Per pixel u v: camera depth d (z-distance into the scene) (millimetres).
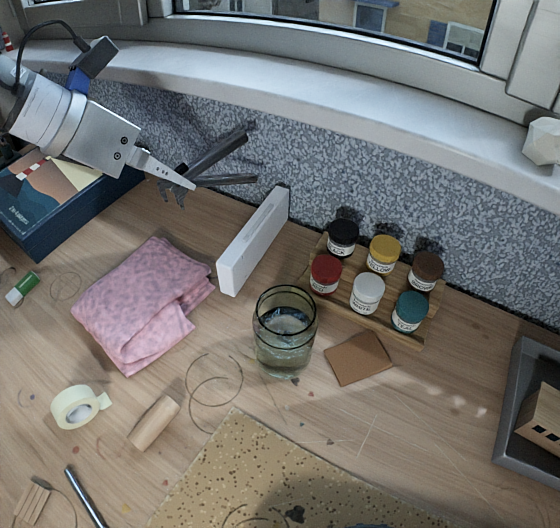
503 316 458
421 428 358
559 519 272
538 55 305
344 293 480
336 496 309
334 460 338
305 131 486
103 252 538
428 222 471
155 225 581
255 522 292
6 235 564
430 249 498
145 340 409
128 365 400
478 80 381
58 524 273
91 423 355
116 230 573
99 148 323
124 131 337
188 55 524
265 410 378
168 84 477
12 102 245
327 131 465
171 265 492
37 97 260
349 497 308
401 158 435
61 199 537
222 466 331
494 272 459
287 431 361
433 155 350
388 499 304
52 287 487
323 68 474
